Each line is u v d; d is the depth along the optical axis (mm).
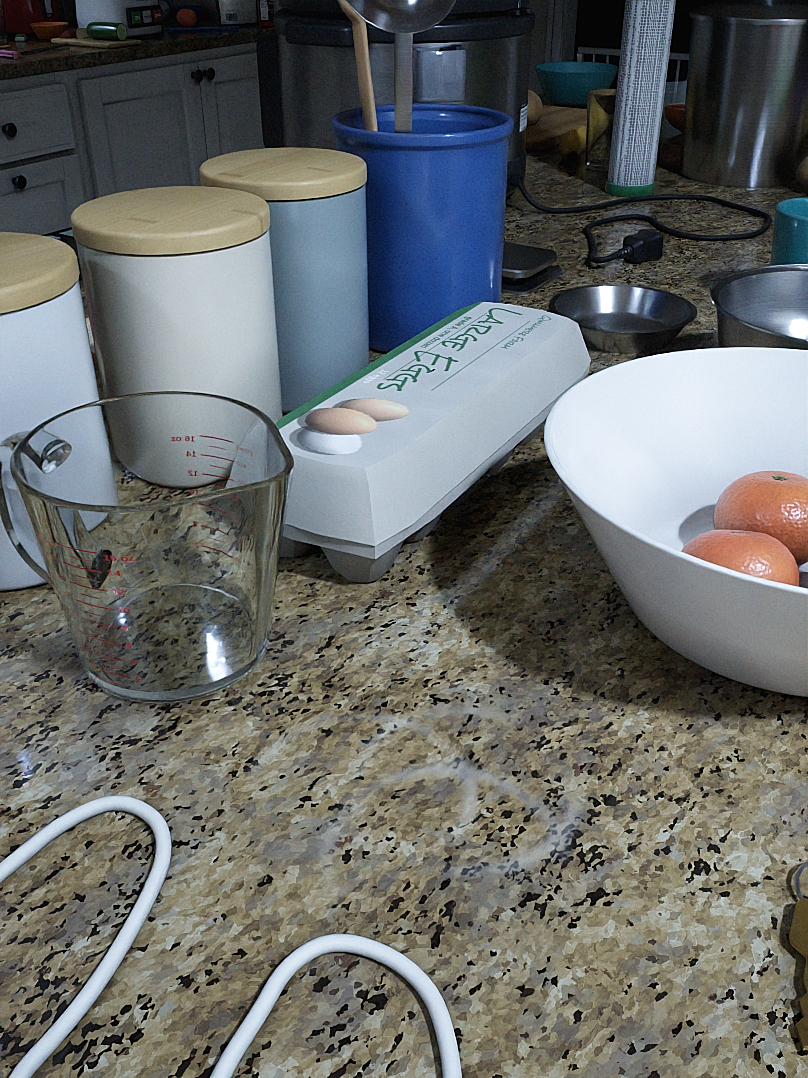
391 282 799
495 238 809
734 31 1234
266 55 1229
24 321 483
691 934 364
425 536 594
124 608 431
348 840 401
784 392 579
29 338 488
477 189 771
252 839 402
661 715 462
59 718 462
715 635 433
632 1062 324
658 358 570
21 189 2514
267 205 601
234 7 3122
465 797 420
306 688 479
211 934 365
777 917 370
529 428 644
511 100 1167
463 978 349
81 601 437
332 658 498
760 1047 328
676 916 370
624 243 1040
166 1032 333
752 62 1241
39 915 372
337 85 1118
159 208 589
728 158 1310
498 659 497
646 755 441
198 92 2907
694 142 1337
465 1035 332
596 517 432
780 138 1288
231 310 583
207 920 370
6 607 536
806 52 1233
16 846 399
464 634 514
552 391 667
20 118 2453
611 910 373
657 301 895
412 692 476
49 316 493
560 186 1335
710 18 1246
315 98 1142
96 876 387
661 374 571
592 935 364
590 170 1415
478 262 803
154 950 359
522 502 628
